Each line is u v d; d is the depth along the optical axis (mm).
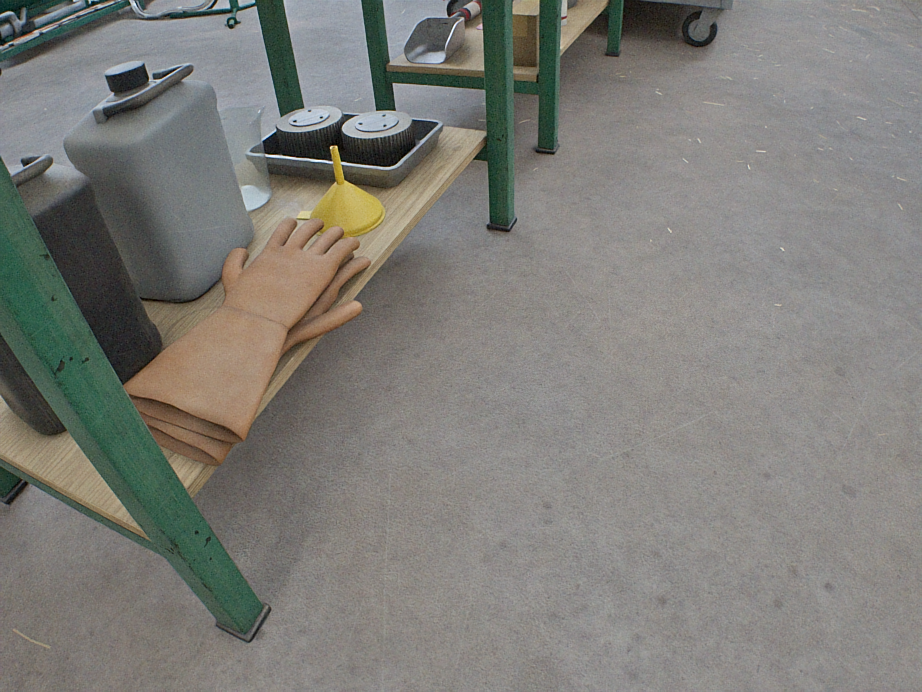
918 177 1291
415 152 961
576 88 1742
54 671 608
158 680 603
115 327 632
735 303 989
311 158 1017
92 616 658
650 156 1393
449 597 662
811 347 902
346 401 888
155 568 704
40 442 612
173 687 597
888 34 2229
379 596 668
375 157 964
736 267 1061
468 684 591
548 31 1227
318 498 769
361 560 702
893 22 2392
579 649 608
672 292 1020
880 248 1084
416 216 893
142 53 2555
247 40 2477
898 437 763
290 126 1007
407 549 709
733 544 678
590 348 934
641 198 1252
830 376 855
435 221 1230
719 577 651
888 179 1285
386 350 961
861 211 1184
